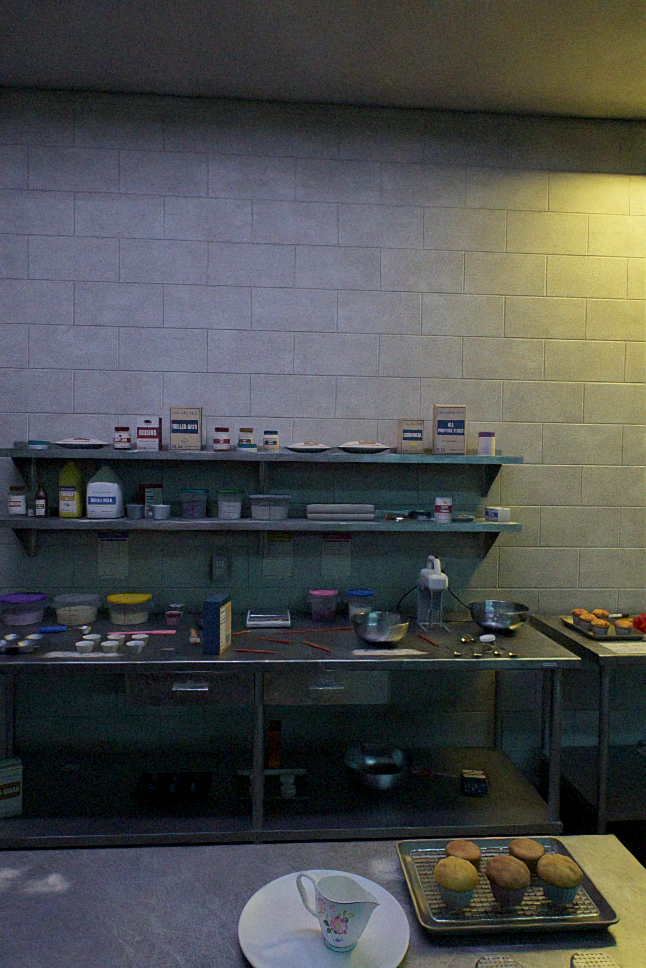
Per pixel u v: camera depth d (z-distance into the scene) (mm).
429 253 3071
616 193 3126
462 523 2840
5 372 2952
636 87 2847
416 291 3073
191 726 3065
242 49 2624
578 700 3196
